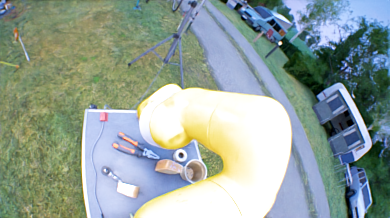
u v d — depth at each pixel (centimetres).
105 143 42.8
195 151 59.9
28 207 31.2
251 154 9.8
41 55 85.7
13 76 56.3
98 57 126.4
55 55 96.5
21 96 59.9
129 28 180.7
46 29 99.5
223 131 11.7
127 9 212.3
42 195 43.2
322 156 322.8
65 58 102.5
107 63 128.0
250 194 10.0
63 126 76.6
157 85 147.5
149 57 166.0
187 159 55.8
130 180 40.5
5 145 37.2
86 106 95.5
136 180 41.5
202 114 14.6
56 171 58.4
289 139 10.0
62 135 72.8
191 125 16.2
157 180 45.2
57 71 91.9
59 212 44.8
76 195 58.6
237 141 10.5
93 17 155.9
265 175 9.4
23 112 57.5
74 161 70.3
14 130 46.5
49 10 113.9
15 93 56.1
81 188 63.5
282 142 9.4
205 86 186.8
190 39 250.1
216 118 12.8
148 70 153.1
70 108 86.2
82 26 135.5
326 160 334.8
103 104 105.3
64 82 92.4
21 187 34.6
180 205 8.6
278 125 9.5
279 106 10.6
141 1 260.3
